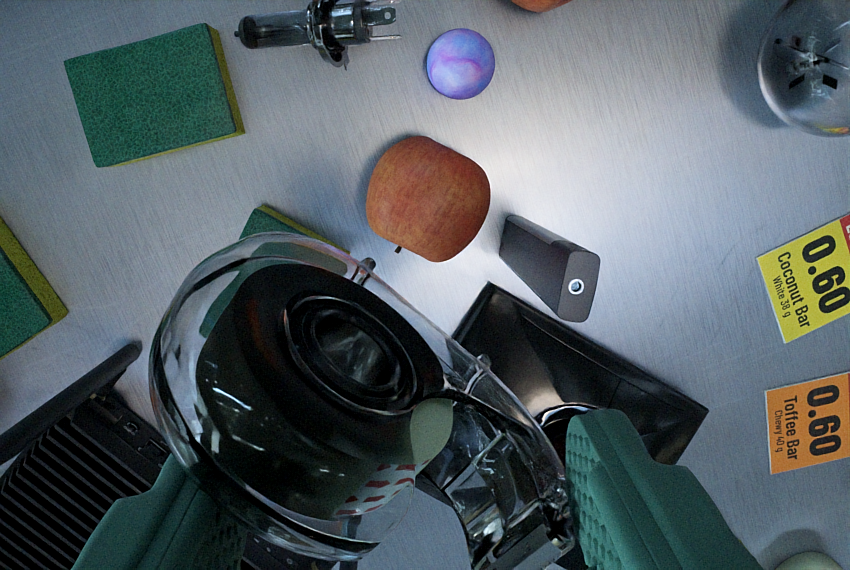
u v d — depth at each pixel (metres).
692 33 0.347
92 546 0.095
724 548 0.087
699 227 0.370
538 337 0.363
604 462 0.110
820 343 0.387
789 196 0.367
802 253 0.373
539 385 0.360
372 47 0.344
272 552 0.376
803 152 0.362
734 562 0.084
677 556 0.086
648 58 0.349
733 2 0.344
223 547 0.121
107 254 0.364
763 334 0.385
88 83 0.321
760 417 0.396
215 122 0.328
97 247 0.363
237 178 0.357
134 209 0.359
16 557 0.352
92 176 0.354
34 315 0.346
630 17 0.344
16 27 0.336
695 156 0.361
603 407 0.359
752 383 0.391
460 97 0.329
